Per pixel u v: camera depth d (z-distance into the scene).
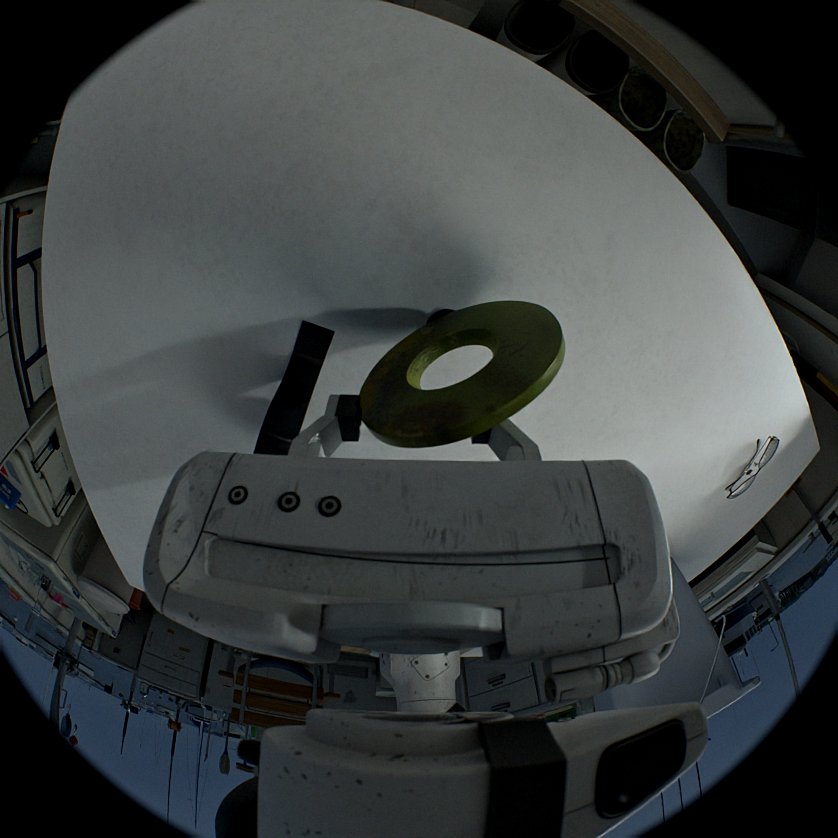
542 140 0.163
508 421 0.157
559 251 0.211
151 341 0.230
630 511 0.112
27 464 0.760
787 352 0.257
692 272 0.213
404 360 0.211
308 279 0.217
